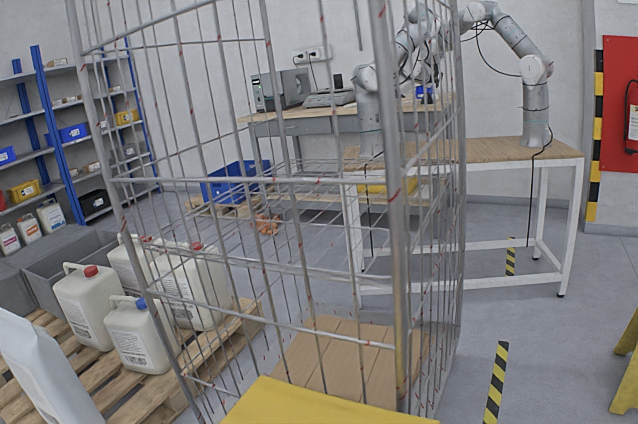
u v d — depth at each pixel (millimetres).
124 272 1822
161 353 1434
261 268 739
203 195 3468
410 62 584
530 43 1538
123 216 877
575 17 2122
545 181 1905
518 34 1552
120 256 1795
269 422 671
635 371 1012
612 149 1992
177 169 4473
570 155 1461
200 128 4050
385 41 446
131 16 3865
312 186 2983
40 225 3796
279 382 768
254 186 3531
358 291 1882
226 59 3550
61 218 3560
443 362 1300
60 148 3401
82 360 1557
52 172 3886
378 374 1271
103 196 3982
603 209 2169
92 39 4101
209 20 3449
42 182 3755
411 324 684
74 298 1502
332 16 2931
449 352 1325
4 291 1843
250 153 3878
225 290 1792
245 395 742
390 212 538
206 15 3440
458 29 1045
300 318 1678
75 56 719
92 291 1526
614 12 1680
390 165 508
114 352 1603
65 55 3818
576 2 2073
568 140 2492
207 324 1682
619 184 2059
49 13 3515
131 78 4244
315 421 662
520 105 2568
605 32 1758
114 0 3884
